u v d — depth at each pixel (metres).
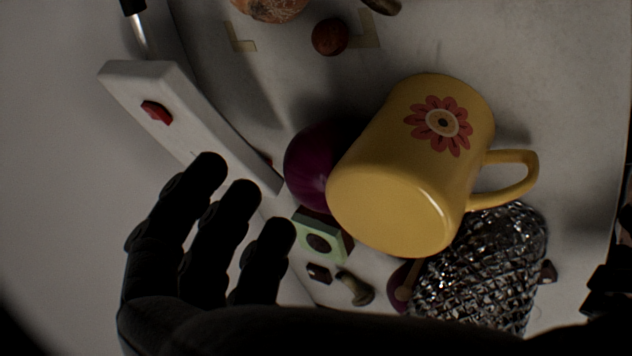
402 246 0.233
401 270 0.346
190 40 0.406
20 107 0.258
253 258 0.148
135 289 0.084
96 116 0.324
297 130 0.384
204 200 0.144
